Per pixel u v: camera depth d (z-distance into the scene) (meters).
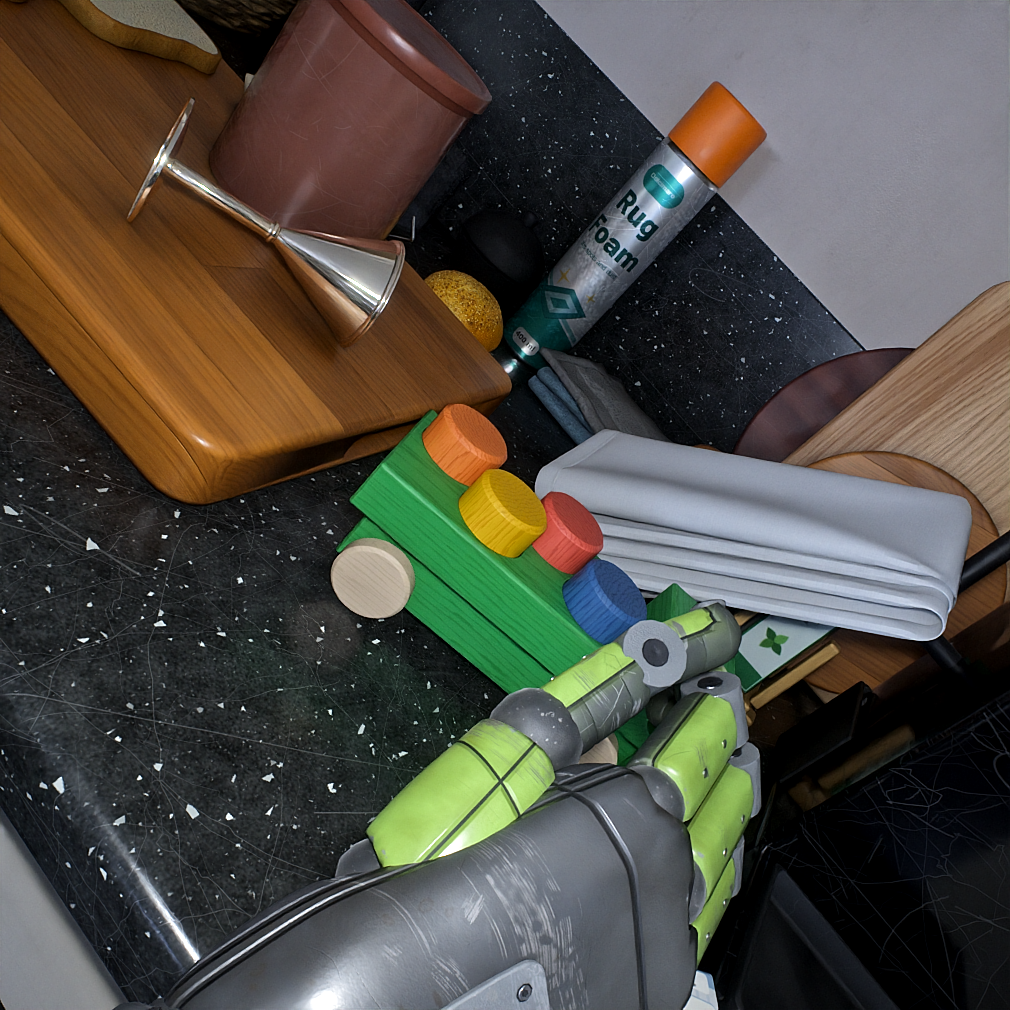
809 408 0.676
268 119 0.430
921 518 0.450
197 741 0.267
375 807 0.298
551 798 0.169
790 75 0.671
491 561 0.332
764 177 0.694
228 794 0.262
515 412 0.632
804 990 0.375
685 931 0.175
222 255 0.407
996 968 0.369
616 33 0.724
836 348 0.679
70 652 0.257
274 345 0.385
